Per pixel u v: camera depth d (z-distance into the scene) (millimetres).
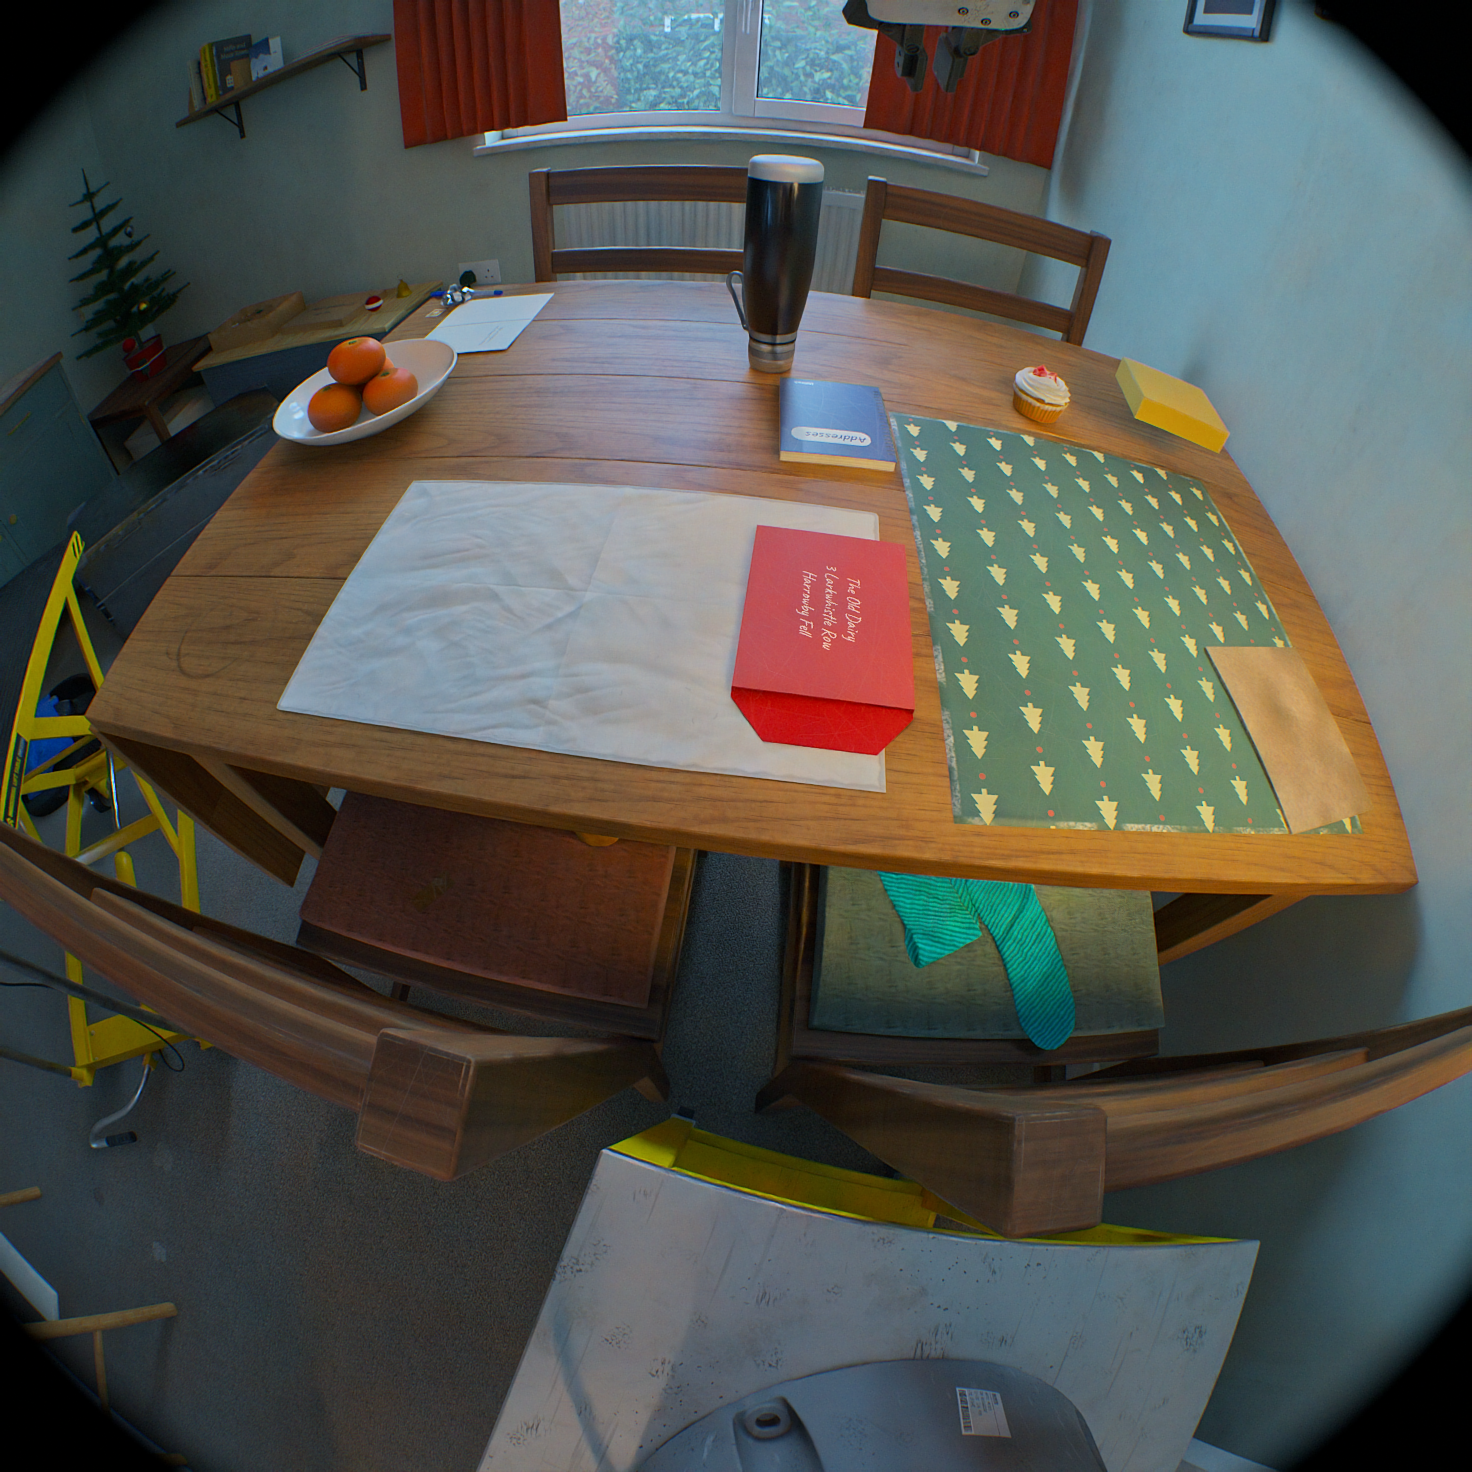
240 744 377
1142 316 880
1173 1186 573
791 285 547
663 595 453
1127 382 591
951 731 402
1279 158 397
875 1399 161
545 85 1084
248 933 477
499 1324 680
